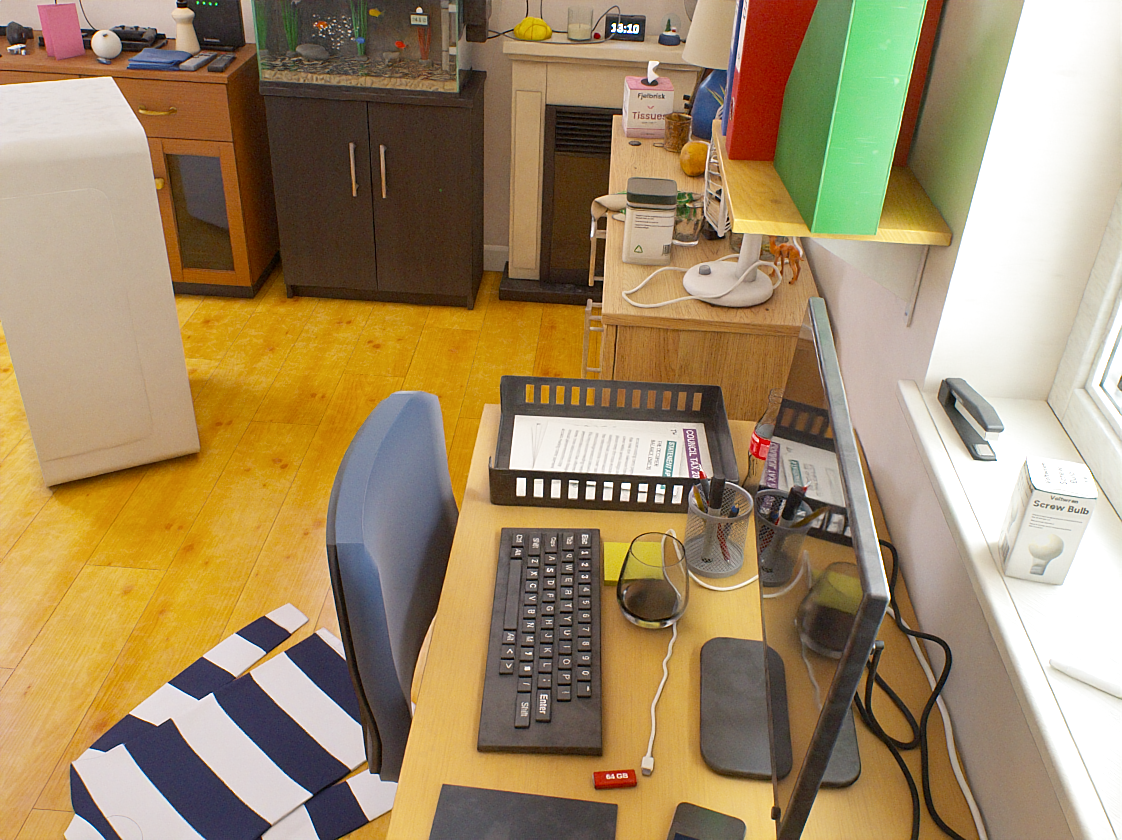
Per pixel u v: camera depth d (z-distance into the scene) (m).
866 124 1.203
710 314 1.881
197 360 3.239
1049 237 1.261
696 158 2.446
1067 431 1.312
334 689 2.153
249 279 3.497
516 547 1.390
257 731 2.050
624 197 2.265
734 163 1.475
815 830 1.062
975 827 1.074
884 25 1.144
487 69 3.502
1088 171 1.216
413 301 3.619
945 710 1.195
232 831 1.861
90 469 2.656
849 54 1.160
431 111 3.224
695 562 1.376
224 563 2.466
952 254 1.298
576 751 1.119
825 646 0.865
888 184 1.432
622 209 2.264
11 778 1.944
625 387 1.666
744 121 1.458
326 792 1.942
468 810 1.059
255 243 3.517
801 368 1.160
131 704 2.102
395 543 1.355
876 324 1.628
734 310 1.899
